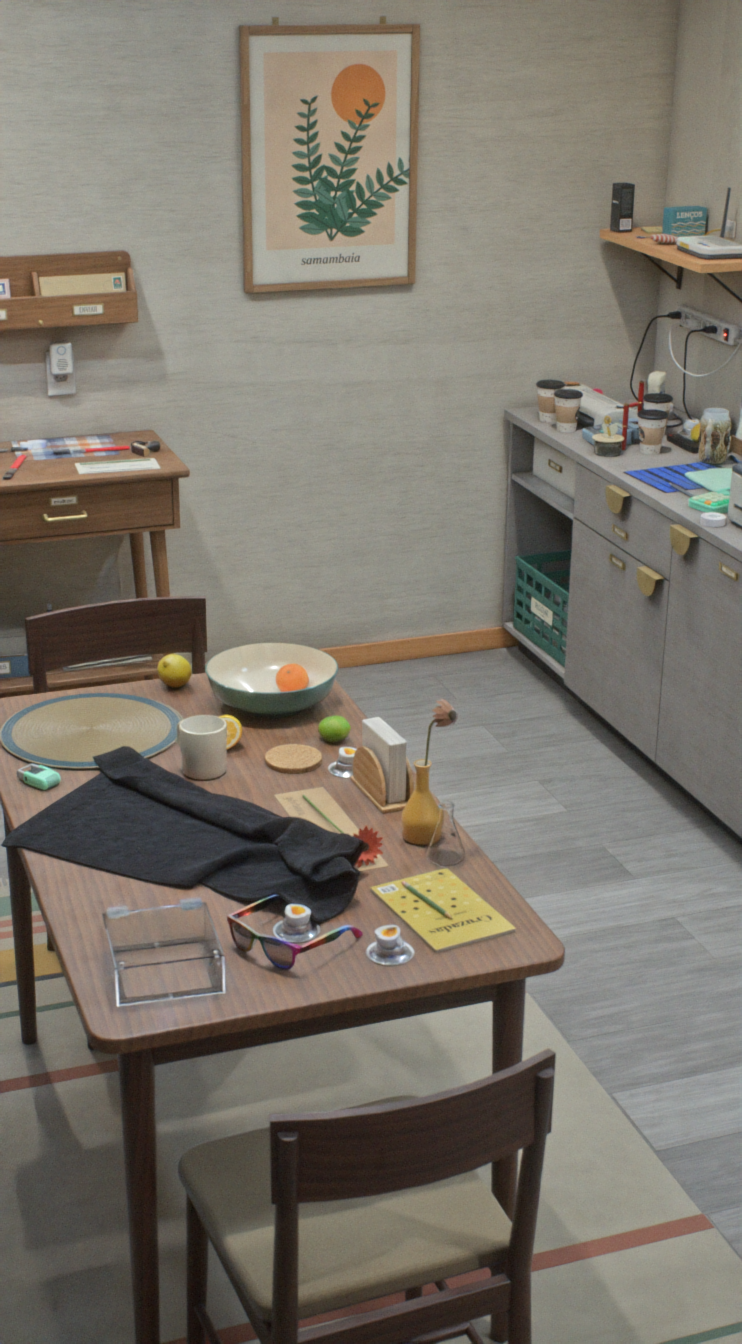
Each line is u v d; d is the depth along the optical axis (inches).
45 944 159.24
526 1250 95.32
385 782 119.43
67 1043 145.32
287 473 207.26
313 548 211.93
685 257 190.54
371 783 120.16
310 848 112.84
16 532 182.88
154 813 118.39
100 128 185.94
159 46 184.82
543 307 210.08
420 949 103.42
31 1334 115.53
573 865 173.68
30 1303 118.10
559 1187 129.36
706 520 171.94
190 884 109.45
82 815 118.07
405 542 215.65
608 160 205.87
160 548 189.62
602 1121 136.50
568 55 199.62
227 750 127.83
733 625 168.63
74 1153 132.43
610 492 186.98
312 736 130.14
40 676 147.56
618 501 185.52
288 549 210.91
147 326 195.37
